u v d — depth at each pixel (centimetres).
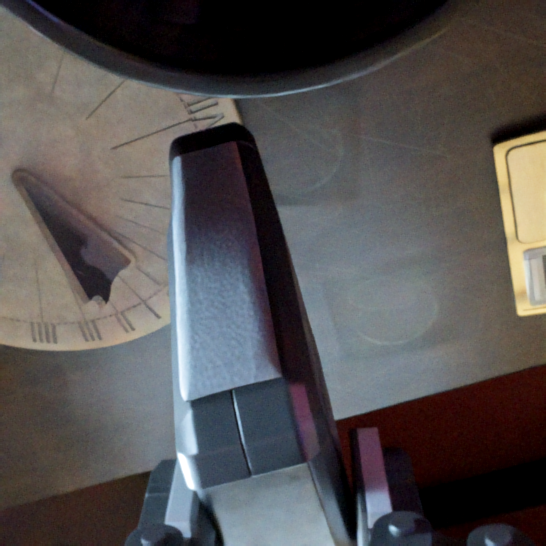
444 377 60.5
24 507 81.8
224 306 21.6
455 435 103.6
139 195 52.0
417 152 50.6
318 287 56.4
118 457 66.0
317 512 20.2
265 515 20.1
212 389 19.8
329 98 48.9
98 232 53.2
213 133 28.7
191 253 23.5
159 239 53.7
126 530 98.8
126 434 64.5
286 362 20.2
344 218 53.3
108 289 51.0
